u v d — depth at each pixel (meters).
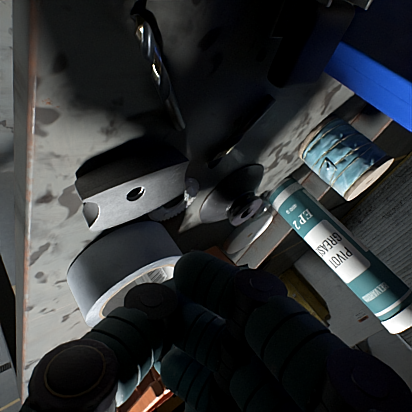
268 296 0.133
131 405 0.396
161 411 4.903
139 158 0.208
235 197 0.340
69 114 0.159
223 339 0.154
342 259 0.387
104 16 0.134
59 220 0.216
